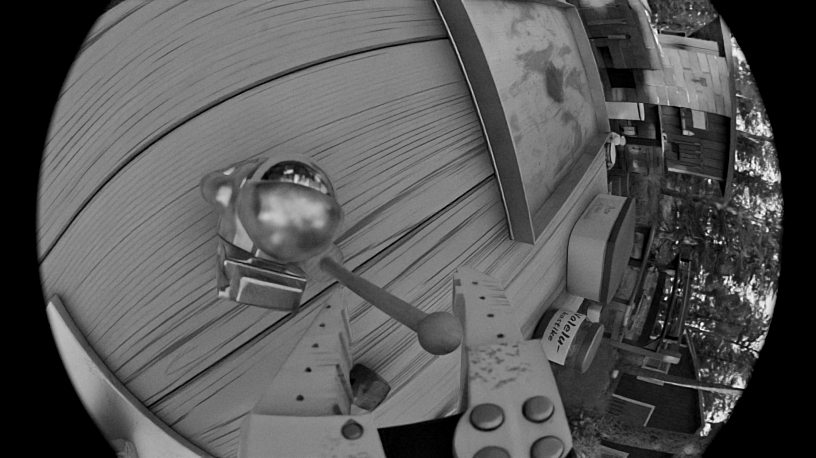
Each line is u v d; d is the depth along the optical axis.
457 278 0.107
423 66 0.185
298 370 0.066
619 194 2.525
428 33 0.183
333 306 0.095
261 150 0.133
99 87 0.056
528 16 0.255
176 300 0.111
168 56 0.086
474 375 0.052
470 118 0.219
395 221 0.191
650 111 2.770
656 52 0.877
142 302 0.097
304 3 0.126
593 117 0.397
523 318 0.324
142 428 0.070
